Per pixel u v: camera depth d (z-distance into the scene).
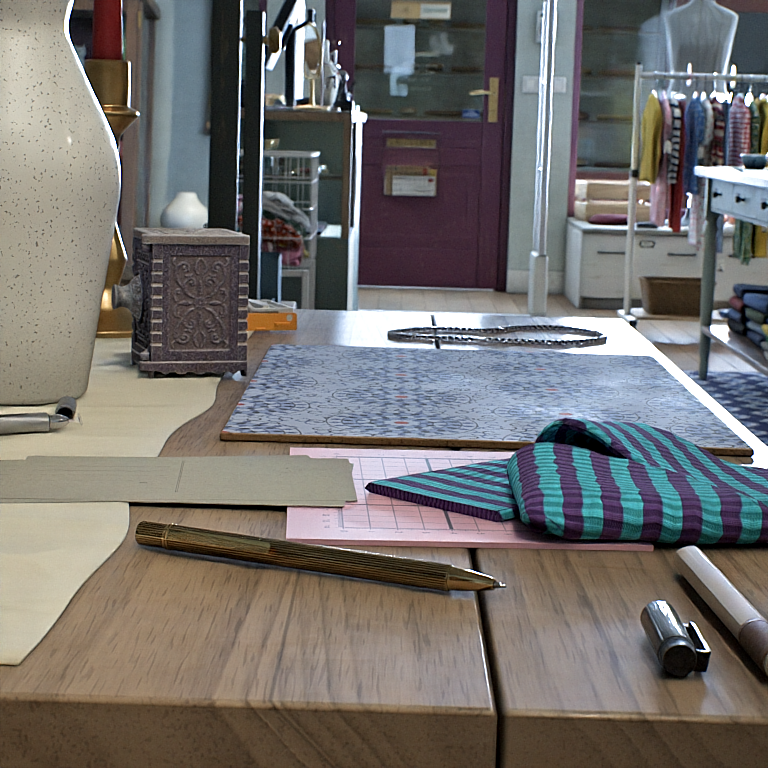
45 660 0.501
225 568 0.608
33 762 0.473
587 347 1.242
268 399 0.949
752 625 0.519
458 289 9.670
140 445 0.821
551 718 0.469
